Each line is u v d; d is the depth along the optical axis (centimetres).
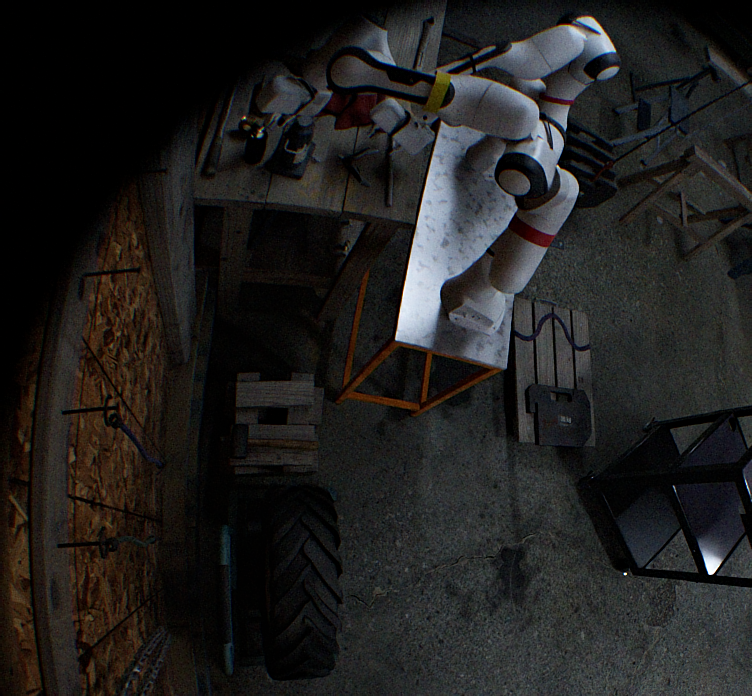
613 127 275.7
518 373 230.3
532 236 100.5
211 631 173.3
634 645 307.0
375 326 203.5
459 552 236.8
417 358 216.8
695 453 228.1
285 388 160.9
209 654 173.0
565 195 88.7
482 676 247.9
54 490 35.9
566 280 261.3
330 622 142.2
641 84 291.0
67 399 37.3
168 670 129.7
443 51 197.4
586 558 280.8
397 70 60.1
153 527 116.1
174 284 84.5
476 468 238.9
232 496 164.5
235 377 170.7
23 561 31.3
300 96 67.5
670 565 321.4
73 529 47.0
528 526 257.9
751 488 191.3
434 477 226.9
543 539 263.6
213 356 163.8
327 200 106.9
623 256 285.4
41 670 34.0
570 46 78.7
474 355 147.2
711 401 339.8
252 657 172.4
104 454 61.1
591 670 288.3
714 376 341.4
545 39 77.2
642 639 310.7
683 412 322.1
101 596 60.4
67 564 40.5
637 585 305.0
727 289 351.4
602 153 204.3
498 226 147.3
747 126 384.8
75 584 47.6
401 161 117.0
